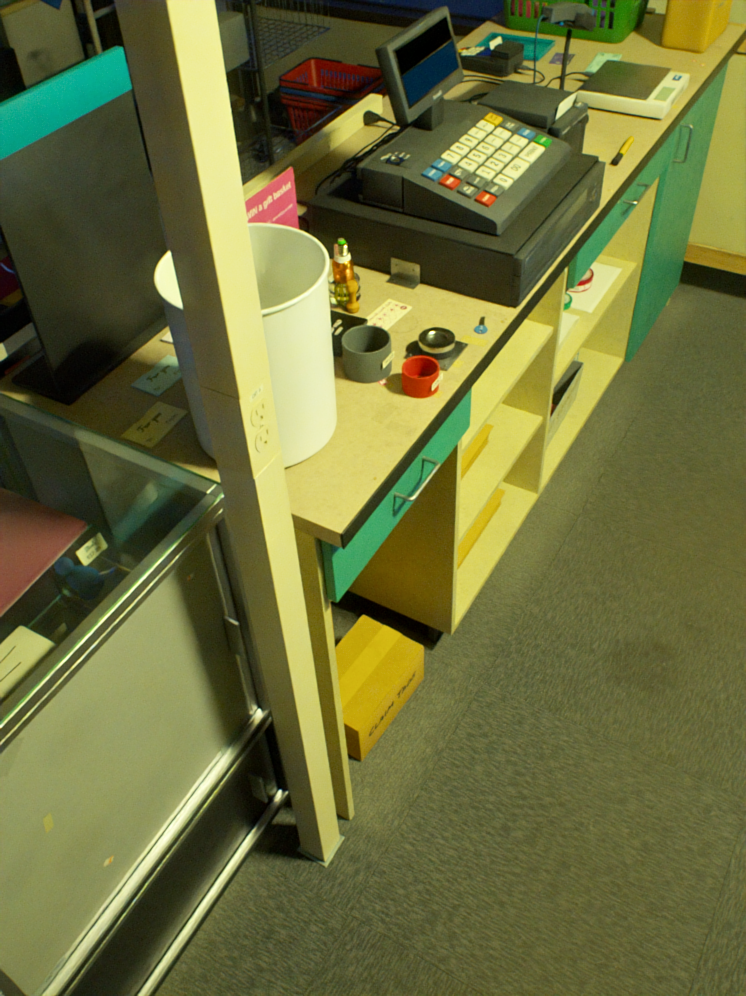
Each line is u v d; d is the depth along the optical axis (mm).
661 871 1801
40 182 1289
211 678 1432
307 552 1317
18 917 1188
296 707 1435
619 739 2010
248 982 1693
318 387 1278
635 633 2209
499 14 2704
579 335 2348
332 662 1509
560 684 2117
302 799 1680
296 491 1304
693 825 1864
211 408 1034
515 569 2371
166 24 727
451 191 1588
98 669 1158
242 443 1046
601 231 2007
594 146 2048
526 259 1547
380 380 1476
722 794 1908
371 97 2203
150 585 1163
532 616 2260
